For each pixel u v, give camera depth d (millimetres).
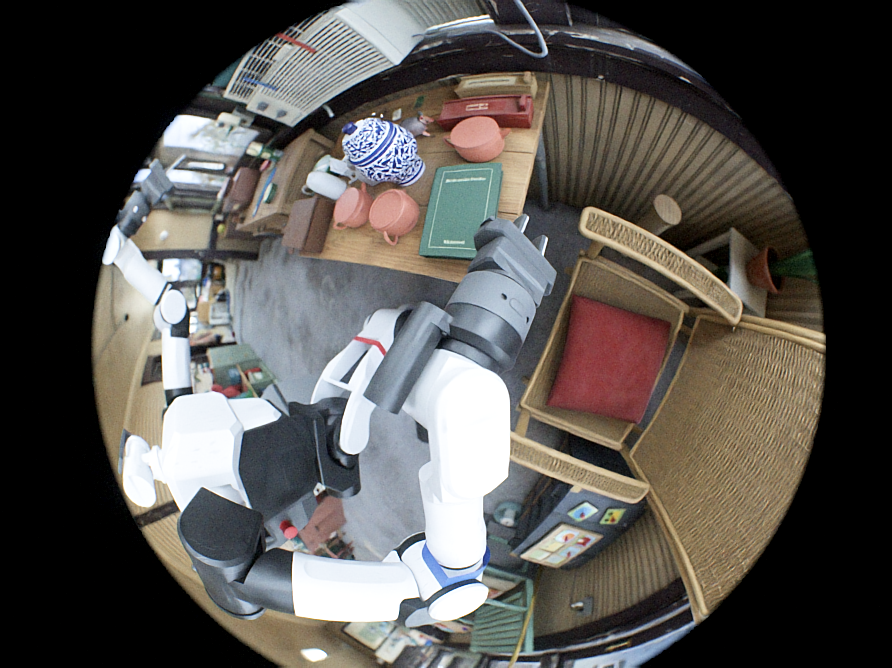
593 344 501
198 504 74
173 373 200
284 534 217
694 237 501
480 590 146
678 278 296
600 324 489
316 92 199
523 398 690
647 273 769
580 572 732
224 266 3756
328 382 542
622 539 640
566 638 299
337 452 445
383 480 1692
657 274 745
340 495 457
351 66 139
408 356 170
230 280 3353
